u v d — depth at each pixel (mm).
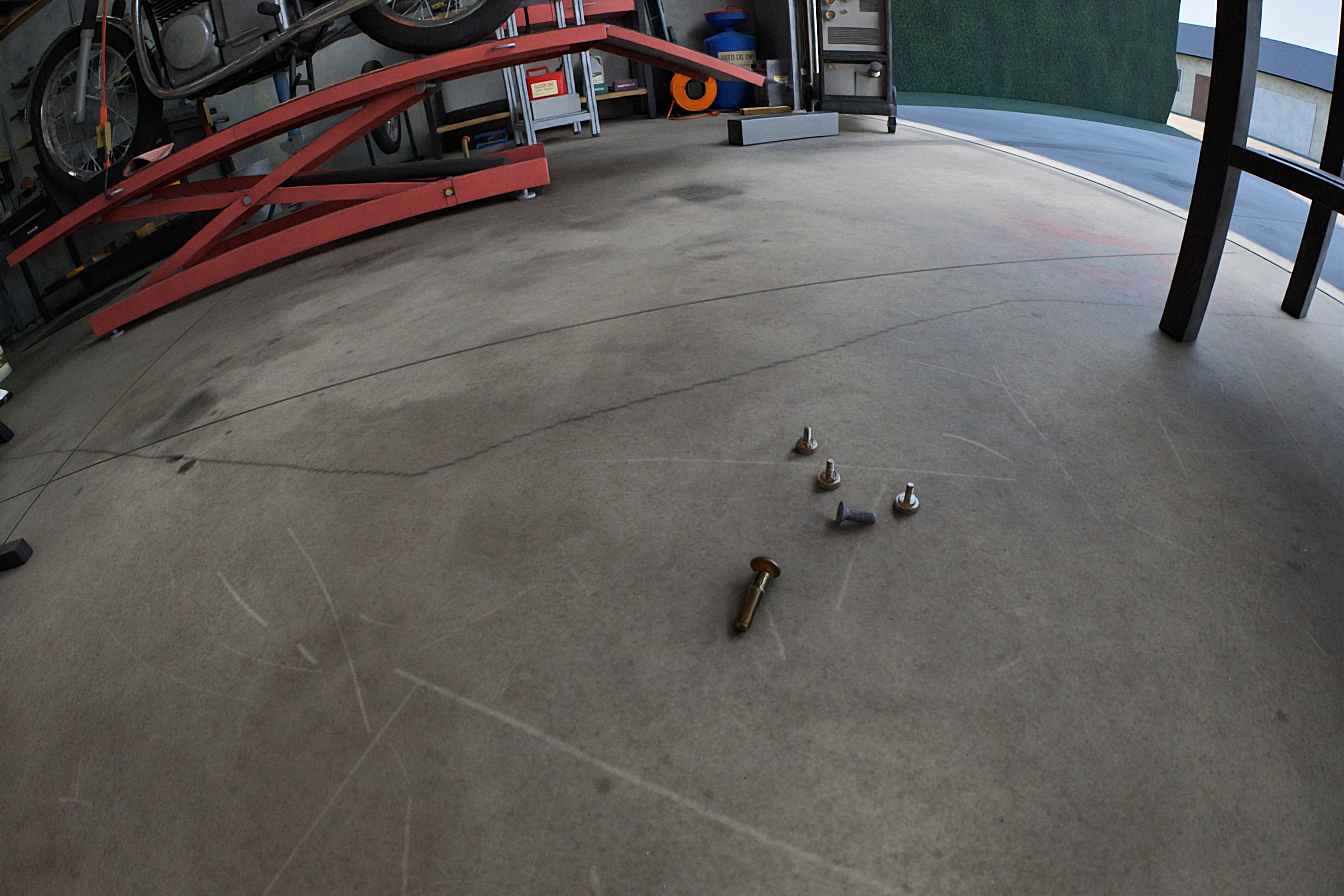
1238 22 346
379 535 492
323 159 1697
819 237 1009
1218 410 498
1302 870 153
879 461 500
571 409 620
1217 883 176
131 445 726
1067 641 330
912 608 375
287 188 1433
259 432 680
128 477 644
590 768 312
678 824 281
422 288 1038
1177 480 426
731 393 611
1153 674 292
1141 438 479
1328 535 329
